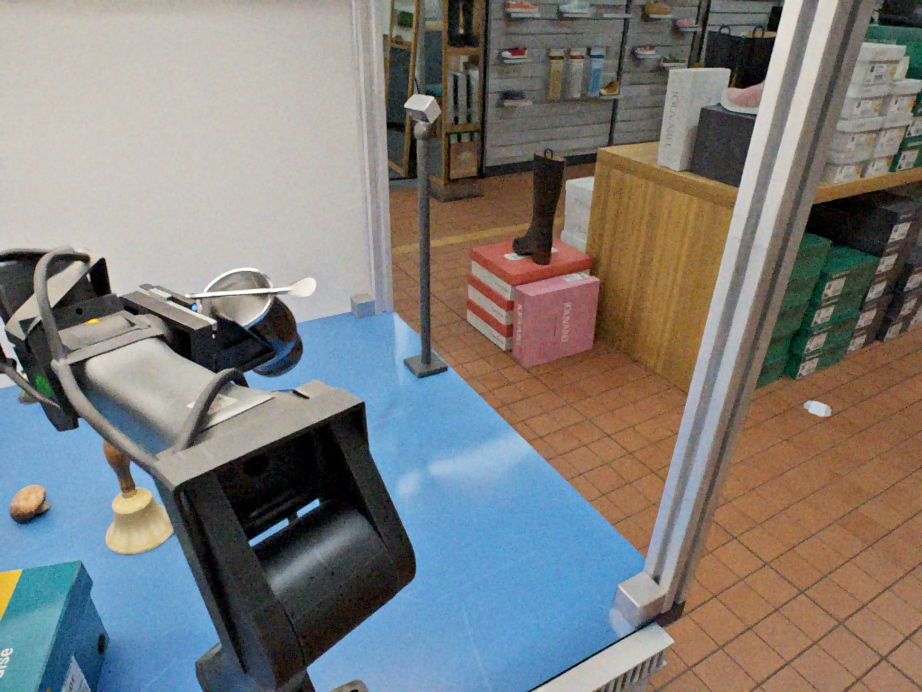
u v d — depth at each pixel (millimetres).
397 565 316
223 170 1065
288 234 1175
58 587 575
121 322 442
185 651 652
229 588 268
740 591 1652
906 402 2432
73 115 926
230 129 1040
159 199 1037
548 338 2568
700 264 2233
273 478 322
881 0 6514
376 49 1057
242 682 403
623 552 780
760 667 1467
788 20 419
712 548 1777
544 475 899
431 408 1032
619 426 2260
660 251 2381
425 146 927
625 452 2135
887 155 2253
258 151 1079
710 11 5406
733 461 2106
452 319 2935
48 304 390
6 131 896
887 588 1671
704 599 1628
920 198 3310
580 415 2312
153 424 321
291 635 276
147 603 701
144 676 628
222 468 254
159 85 962
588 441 2182
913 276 2678
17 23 848
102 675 628
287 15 1003
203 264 1123
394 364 1146
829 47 403
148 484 864
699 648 1506
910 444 2206
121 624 677
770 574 1702
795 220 476
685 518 631
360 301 1282
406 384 1091
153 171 1013
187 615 689
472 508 840
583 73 5033
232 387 337
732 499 1952
